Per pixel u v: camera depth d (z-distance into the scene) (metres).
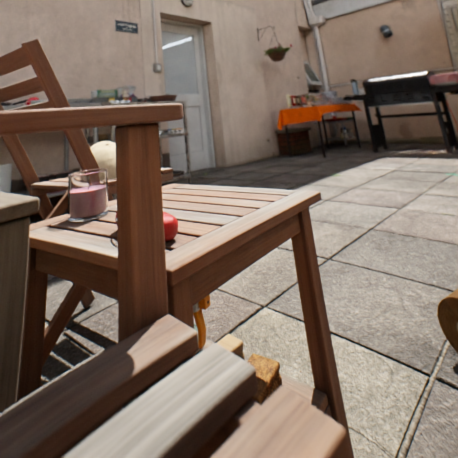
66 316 0.899
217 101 4.907
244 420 0.287
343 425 0.682
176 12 4.666
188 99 4.824
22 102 2.898
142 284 0.398
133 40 4.077
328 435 0.251
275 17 6.431
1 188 2.660
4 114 0.333
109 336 1.137
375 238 1.744
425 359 0.950
